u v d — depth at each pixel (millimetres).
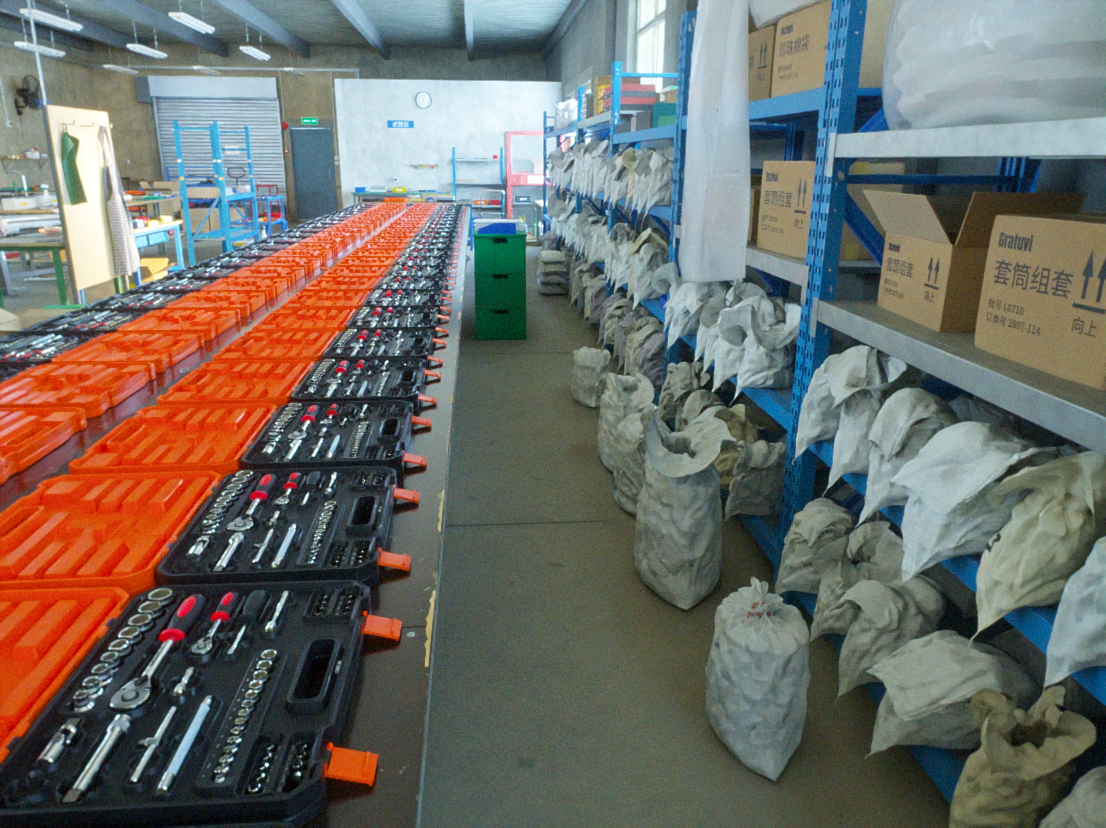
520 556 2986
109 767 851
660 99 5622
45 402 2094
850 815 1813
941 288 1880
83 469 1642
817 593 2399
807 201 2538
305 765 866
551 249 10293
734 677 1908
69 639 1069
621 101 5781
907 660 1784
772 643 1875
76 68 17061
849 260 2576
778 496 2909
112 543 1326
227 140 18378
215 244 13623
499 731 2072
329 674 994
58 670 1018
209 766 849
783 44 2696
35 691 969
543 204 11704
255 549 1318
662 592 2669
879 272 2440
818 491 3184
